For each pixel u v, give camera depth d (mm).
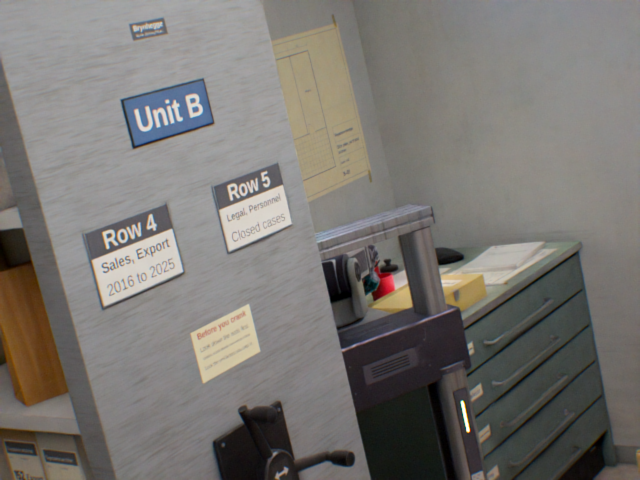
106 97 1977
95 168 1950
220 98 2201
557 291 3949
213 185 2174
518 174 4179
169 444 2051
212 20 2195
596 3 3811
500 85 4118
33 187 1856
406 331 2850
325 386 2408
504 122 4152
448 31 4184
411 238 2858
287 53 4074
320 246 2726
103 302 1947
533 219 4196
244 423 2143
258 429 2152
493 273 3901
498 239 4313
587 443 4069
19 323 2125
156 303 2044
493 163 4230
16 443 2204
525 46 4014
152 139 2054
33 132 1853
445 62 4229
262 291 2268
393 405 3431
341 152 4293
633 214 3950
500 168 4218
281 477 2191
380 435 3499
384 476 3539
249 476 2193
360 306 3004
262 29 2308
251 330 2236
